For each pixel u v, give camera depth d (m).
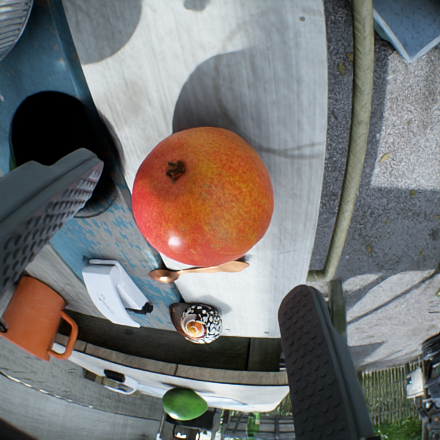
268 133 0.146
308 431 0.057
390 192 1.009
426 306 1.740
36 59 0.116
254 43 0.108
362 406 0.055
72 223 0.238
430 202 0.986
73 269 0.313
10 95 0.136
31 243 0.053
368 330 2.157
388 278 1.483
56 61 0.119
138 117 0.149
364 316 1.923
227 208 0.104
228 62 0.118
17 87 0.131
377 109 0.759
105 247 0.258
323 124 0.135
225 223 0.106
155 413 1.135
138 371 0.412
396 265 1.374
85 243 0.260
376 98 0.729
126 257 0.265
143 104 0.142
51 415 0.484
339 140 0.895
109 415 0.755
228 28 0.103
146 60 0.121
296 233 0.203
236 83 0.126
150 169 0.112
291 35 0.101
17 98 0.138
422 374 2.728
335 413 0.054
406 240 1.204
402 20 0.391
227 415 3.155
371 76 0.166
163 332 0.491
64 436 0.498
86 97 0.146
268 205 0.115
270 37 0.104
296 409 0.066
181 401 0.384
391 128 0.795
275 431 2.660
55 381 0.546
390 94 0.699
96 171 0.080
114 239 0.245
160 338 0.482
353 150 0.224
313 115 0.132
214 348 0.454
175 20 0.102
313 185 0.167
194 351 0.455
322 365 0.071
